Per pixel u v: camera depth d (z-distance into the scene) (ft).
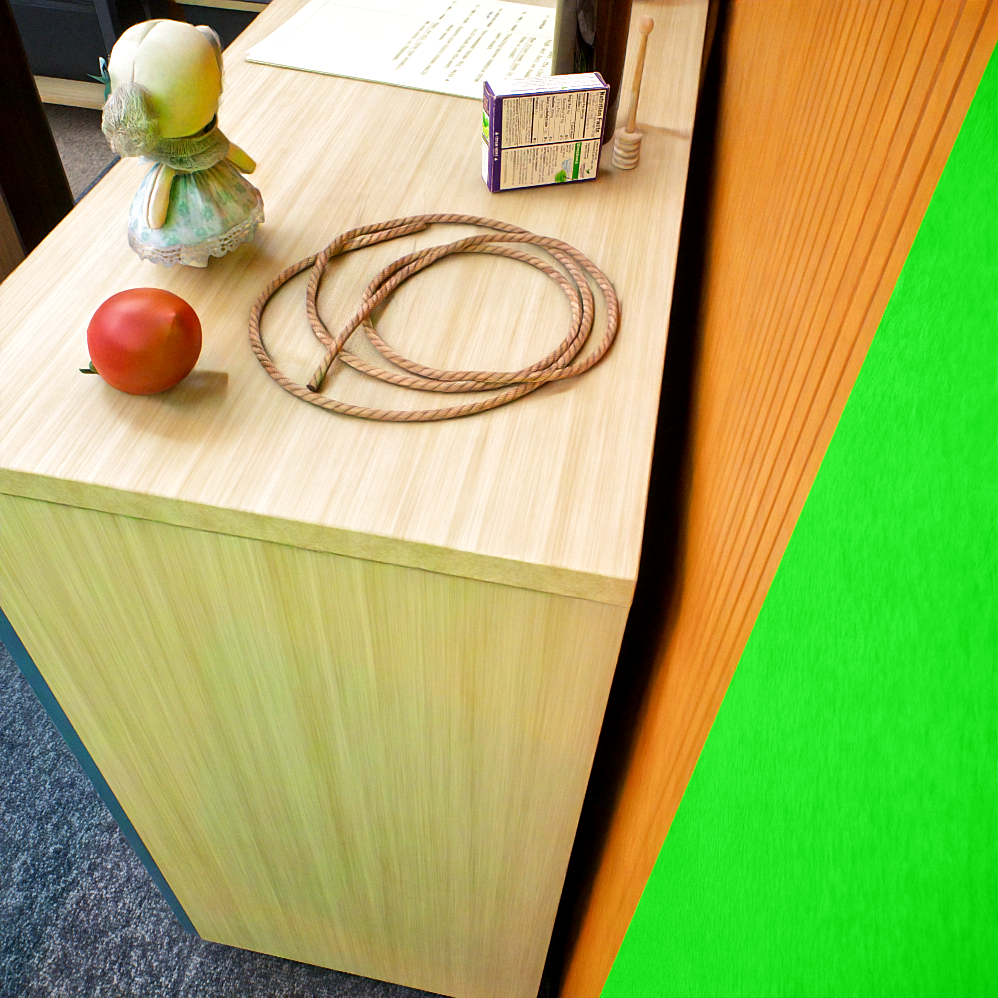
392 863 2.680
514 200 2.272
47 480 1.628
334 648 1.884
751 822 0.766
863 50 0.850
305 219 2.183
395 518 1.578
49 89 8.108
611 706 3.278
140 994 3.741
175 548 1.737
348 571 1.682
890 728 0.482
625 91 2.692
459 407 1.739
